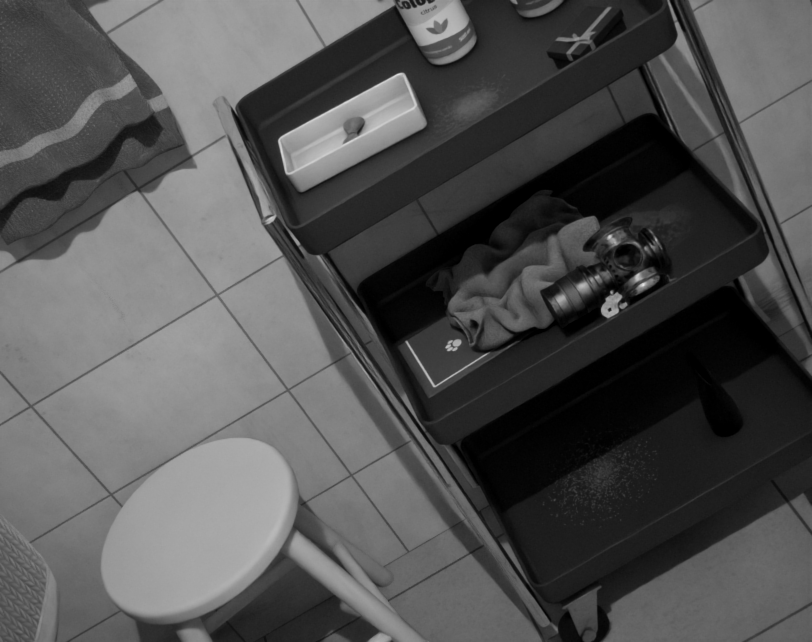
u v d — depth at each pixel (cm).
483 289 195.6
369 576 236.0
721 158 217.5
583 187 208.2
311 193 174.4
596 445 221.2
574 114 207.0
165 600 191.5
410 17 176.8
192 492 204.7
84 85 177.2
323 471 228.9
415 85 180.9
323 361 217.9
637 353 228.1
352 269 210.8
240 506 198.1
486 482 225.3
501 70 174.5
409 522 239.1
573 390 228.6
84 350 206.3
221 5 185.2
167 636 238.4
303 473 228.0
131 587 196.3
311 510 232.4
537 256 195.5
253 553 190.2
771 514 215.4
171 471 209.7
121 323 205.6
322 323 214.4
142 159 186.3
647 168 204.7
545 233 196.5
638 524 207.2
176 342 209.5
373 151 173.4
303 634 240.3
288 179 178.9
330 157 172.9
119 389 211.2
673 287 179.8
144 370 210.6
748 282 231.3
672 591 213.8
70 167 181.7
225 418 218.7
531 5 177.5
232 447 207.3
